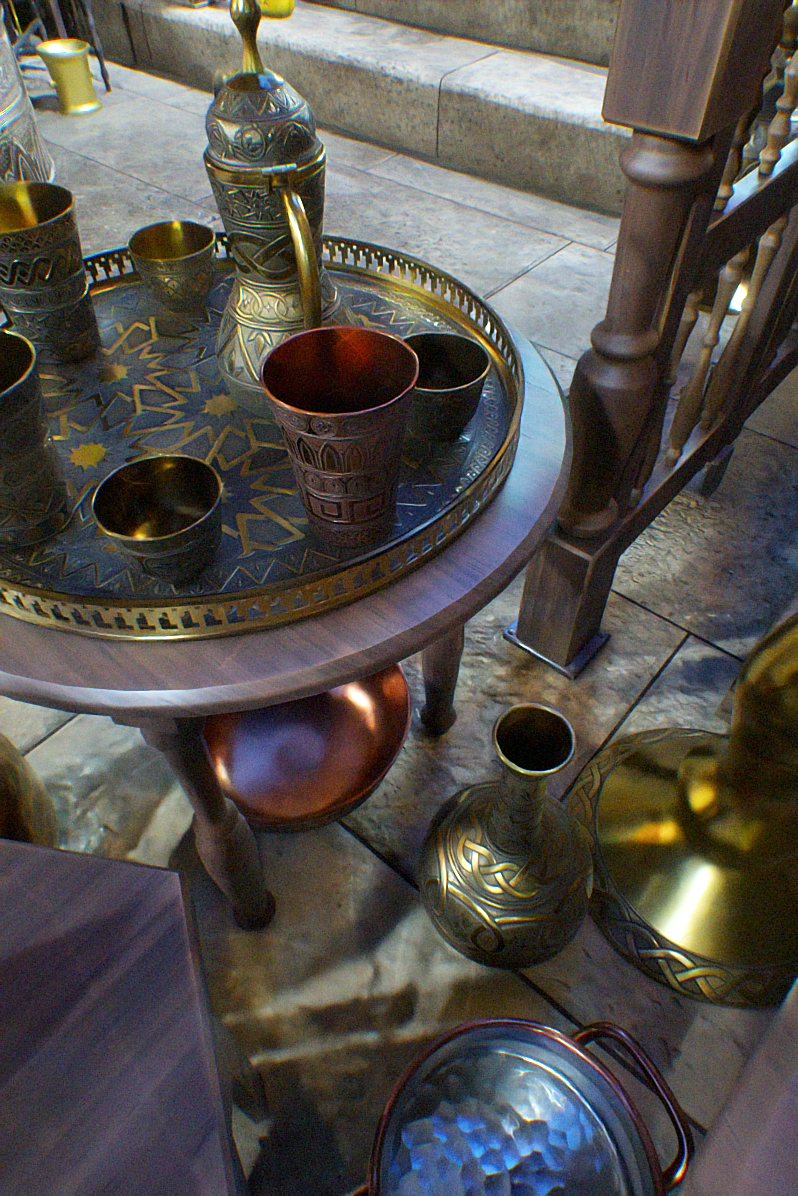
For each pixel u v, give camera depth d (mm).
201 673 377
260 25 2278
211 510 379
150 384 537
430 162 2083
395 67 2026
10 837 659
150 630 384
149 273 566
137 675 377
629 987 742
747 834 683
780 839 680
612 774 852
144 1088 333
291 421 359
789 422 1314
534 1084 688
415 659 999
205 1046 343
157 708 372
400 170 2051
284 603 384
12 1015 353
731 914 726
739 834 685
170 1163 316
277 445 490
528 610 953
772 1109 158
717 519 1162
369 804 867
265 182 404
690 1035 715
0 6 664
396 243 1776
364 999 738
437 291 621
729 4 469
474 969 754
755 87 543
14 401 368
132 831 852
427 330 578
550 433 498
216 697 372
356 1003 736
